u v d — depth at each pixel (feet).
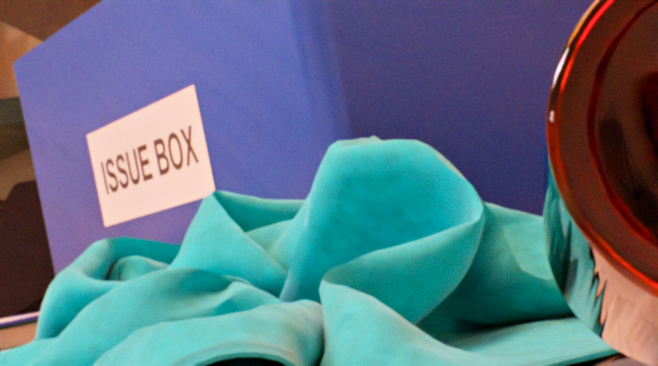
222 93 2.309
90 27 2.755
